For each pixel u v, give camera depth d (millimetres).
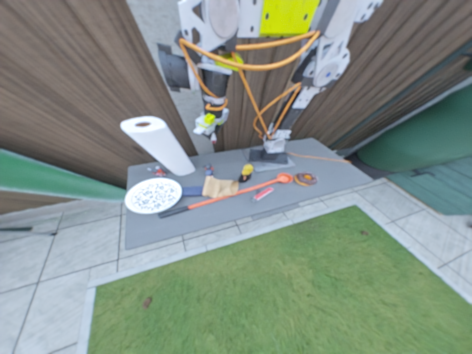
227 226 921
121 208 973
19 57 239
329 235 909
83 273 723
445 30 409
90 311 632
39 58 248
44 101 312
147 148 334
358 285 739
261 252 818
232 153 625
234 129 595
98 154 516
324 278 753
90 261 759
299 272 767
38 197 697
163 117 437
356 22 328
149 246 820
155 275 730
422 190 1076
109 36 244
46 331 588
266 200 469
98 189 637
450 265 823
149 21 226
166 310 645
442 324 654
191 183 502
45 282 693
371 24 338
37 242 809
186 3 143
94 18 222
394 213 1040
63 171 478
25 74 265
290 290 713
